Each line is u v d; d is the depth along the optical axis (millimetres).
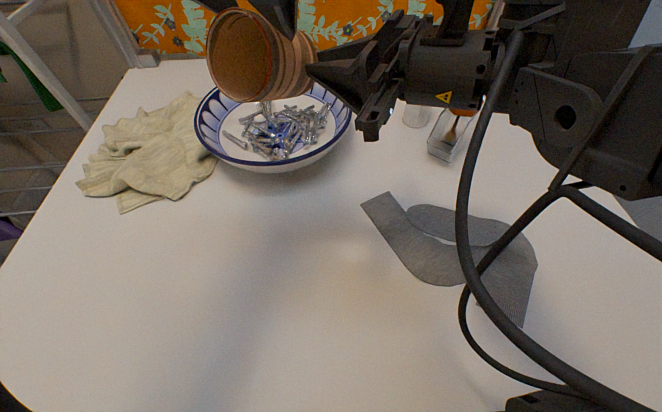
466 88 211
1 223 915
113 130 618
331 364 373
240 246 474
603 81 136
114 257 465
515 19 183
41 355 382
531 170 568
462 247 151
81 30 1110
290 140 605
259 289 432
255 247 473
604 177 142
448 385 359
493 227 489
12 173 1441
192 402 350
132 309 416
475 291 139
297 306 417
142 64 794
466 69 205
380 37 257
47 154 1562
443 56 209
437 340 389
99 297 427
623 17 158
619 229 128
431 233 483
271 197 533
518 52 179
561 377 107
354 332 396
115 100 715
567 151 159
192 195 538
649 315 405
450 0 188
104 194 528
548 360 111
